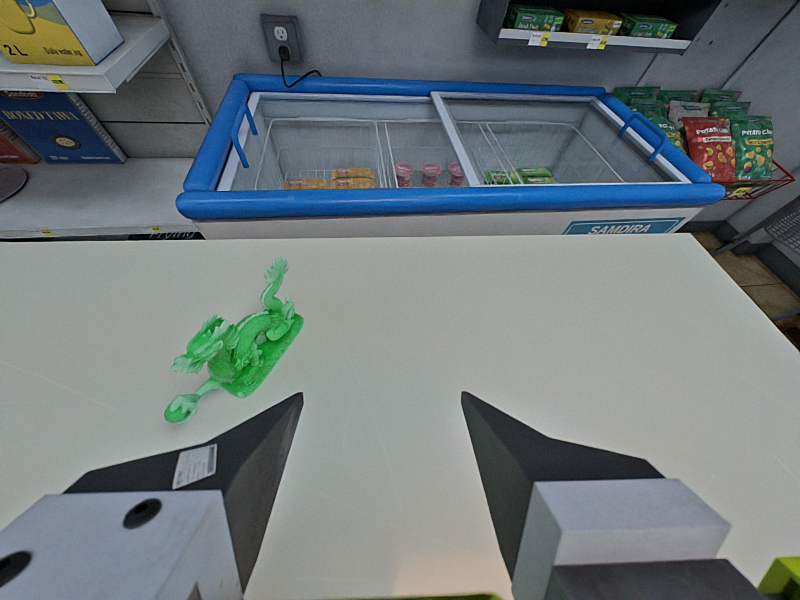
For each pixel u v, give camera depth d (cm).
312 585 21.9
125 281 35.6
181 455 7.5
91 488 6.4
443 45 89.2
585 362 34.2
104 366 29.7
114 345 31.0
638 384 33.2
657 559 6.0
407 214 63.0
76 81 55.3
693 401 32.5
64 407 27.3
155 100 89.8
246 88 83.1
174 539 5.3
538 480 6.9
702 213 177.3
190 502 5.9
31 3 48.3
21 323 31.6
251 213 56.0
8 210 84.3
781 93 117.2
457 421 29.4
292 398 11.7
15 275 34.9
